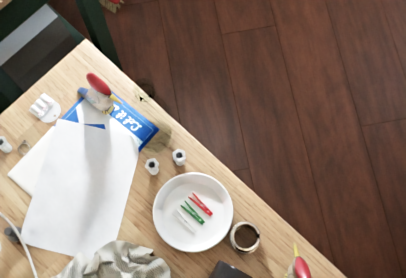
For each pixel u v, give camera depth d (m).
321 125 1.783
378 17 1.899
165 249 0.881
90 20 1.459
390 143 1.764
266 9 1.910
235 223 0.893
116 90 0.963
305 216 1.696
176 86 1.826
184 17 1.903
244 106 1.804
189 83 1.829
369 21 1.894
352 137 1.771
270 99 1.811
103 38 1.581
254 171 1.739
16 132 0.941
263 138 1.771
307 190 1.720
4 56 1.483
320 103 1.806
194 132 1.779
